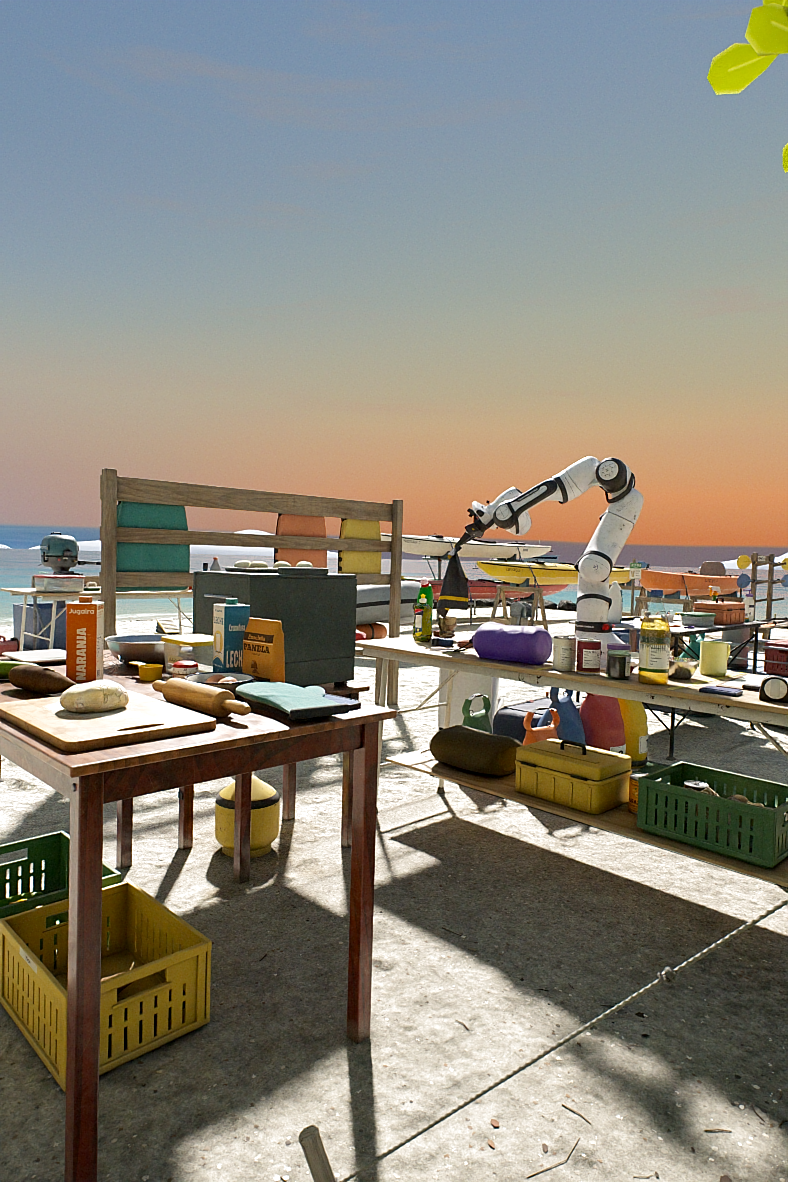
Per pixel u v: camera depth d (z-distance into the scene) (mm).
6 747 1455
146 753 1216
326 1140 1366
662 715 5307
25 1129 1378
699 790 2367
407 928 2146
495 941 2088
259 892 2349
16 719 1378
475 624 12470
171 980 1610
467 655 2740
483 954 2017
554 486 2657
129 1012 1547
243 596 2394
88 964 1196
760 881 2543
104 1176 1278
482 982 1884
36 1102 1444
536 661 2513
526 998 1822
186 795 2657
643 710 3912
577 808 2491
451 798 3323
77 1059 1193
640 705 3912
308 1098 1469
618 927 2190
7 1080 1501
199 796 3258
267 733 1380
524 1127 1411
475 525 2875
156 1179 1275
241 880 2400
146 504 4067
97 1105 1221
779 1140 1403
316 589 2558
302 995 1808
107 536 3846
